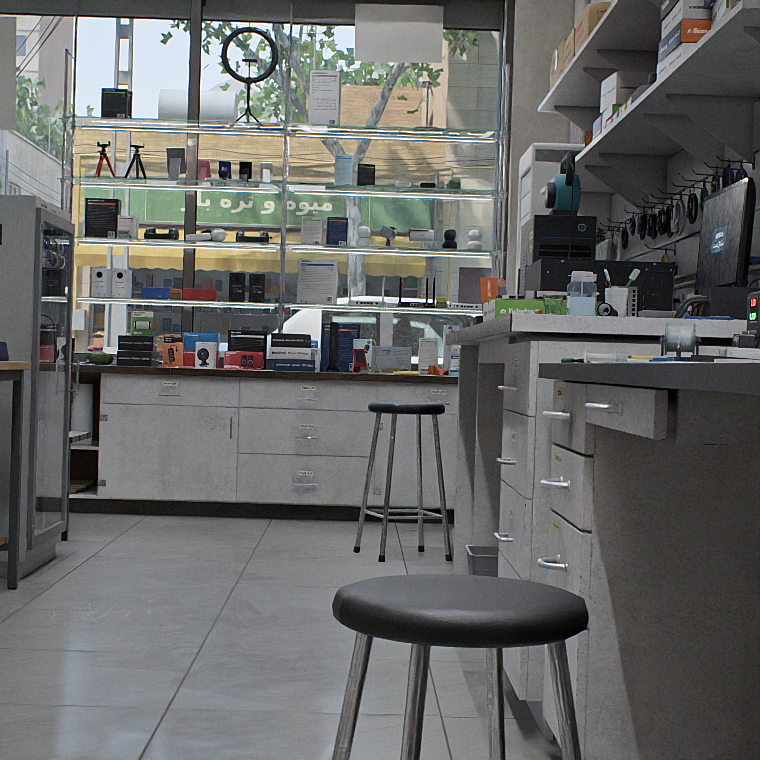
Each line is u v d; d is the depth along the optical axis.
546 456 3.010
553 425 2.888
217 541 6.173
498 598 1.702
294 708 3.245
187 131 7.605
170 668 3.621
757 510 2.494
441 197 7.622
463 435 5.174
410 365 7.530
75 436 5.729
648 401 1.957
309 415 7.074
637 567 2.493
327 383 7.073
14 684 3.393
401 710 3.257
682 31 3.648
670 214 4.762
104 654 3.765
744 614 2.497
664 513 2.493
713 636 2.497
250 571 5.326
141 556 5.637
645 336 3.110
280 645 3.958
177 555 5.697
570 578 2.602
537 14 7.578
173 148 7.460
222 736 2.984
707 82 3.762
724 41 3.294
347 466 7.080
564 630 1.667
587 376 2.297
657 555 2.494
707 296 3.327
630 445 2.490
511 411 3.365
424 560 5.783
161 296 7.463
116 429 7.064
